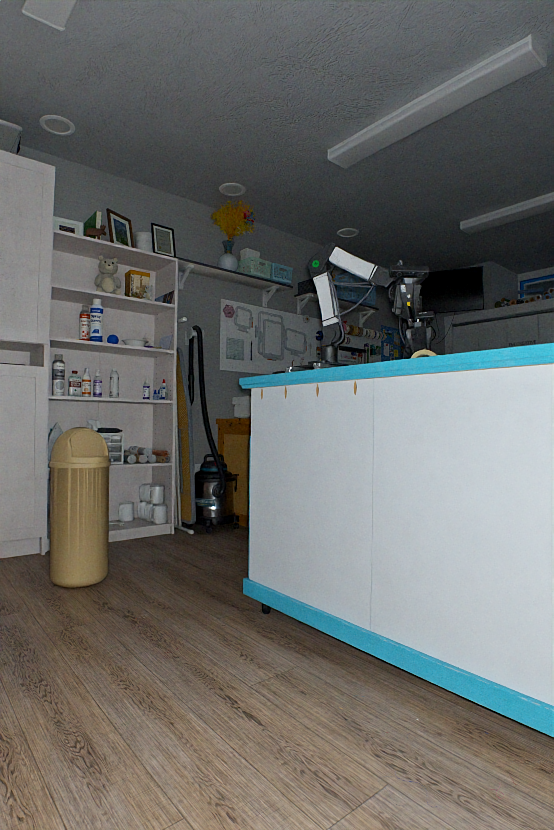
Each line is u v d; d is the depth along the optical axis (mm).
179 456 3216
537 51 1947
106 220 3125
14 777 911
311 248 4329
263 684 1297
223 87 2303
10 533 2404
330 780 932
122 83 2267
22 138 2711
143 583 2115
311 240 4306
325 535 1466
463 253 4550
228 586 2098
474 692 1063
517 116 2466
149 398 3220
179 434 3175
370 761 988
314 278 1730
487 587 1065
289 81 2256
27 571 2236
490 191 3309
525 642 995
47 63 2117
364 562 1345
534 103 2353
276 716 1150
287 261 4143
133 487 3230
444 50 2028
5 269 2397
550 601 959
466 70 2143
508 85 2232
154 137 2728
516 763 971
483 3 1771
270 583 1669
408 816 837
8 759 962
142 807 851
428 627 1180
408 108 2397
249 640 1569
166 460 3081
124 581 2135
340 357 4539
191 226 3536
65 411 2946
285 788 909
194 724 1111
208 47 2040
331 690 1269
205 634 1609
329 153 2839
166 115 2524
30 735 1045
